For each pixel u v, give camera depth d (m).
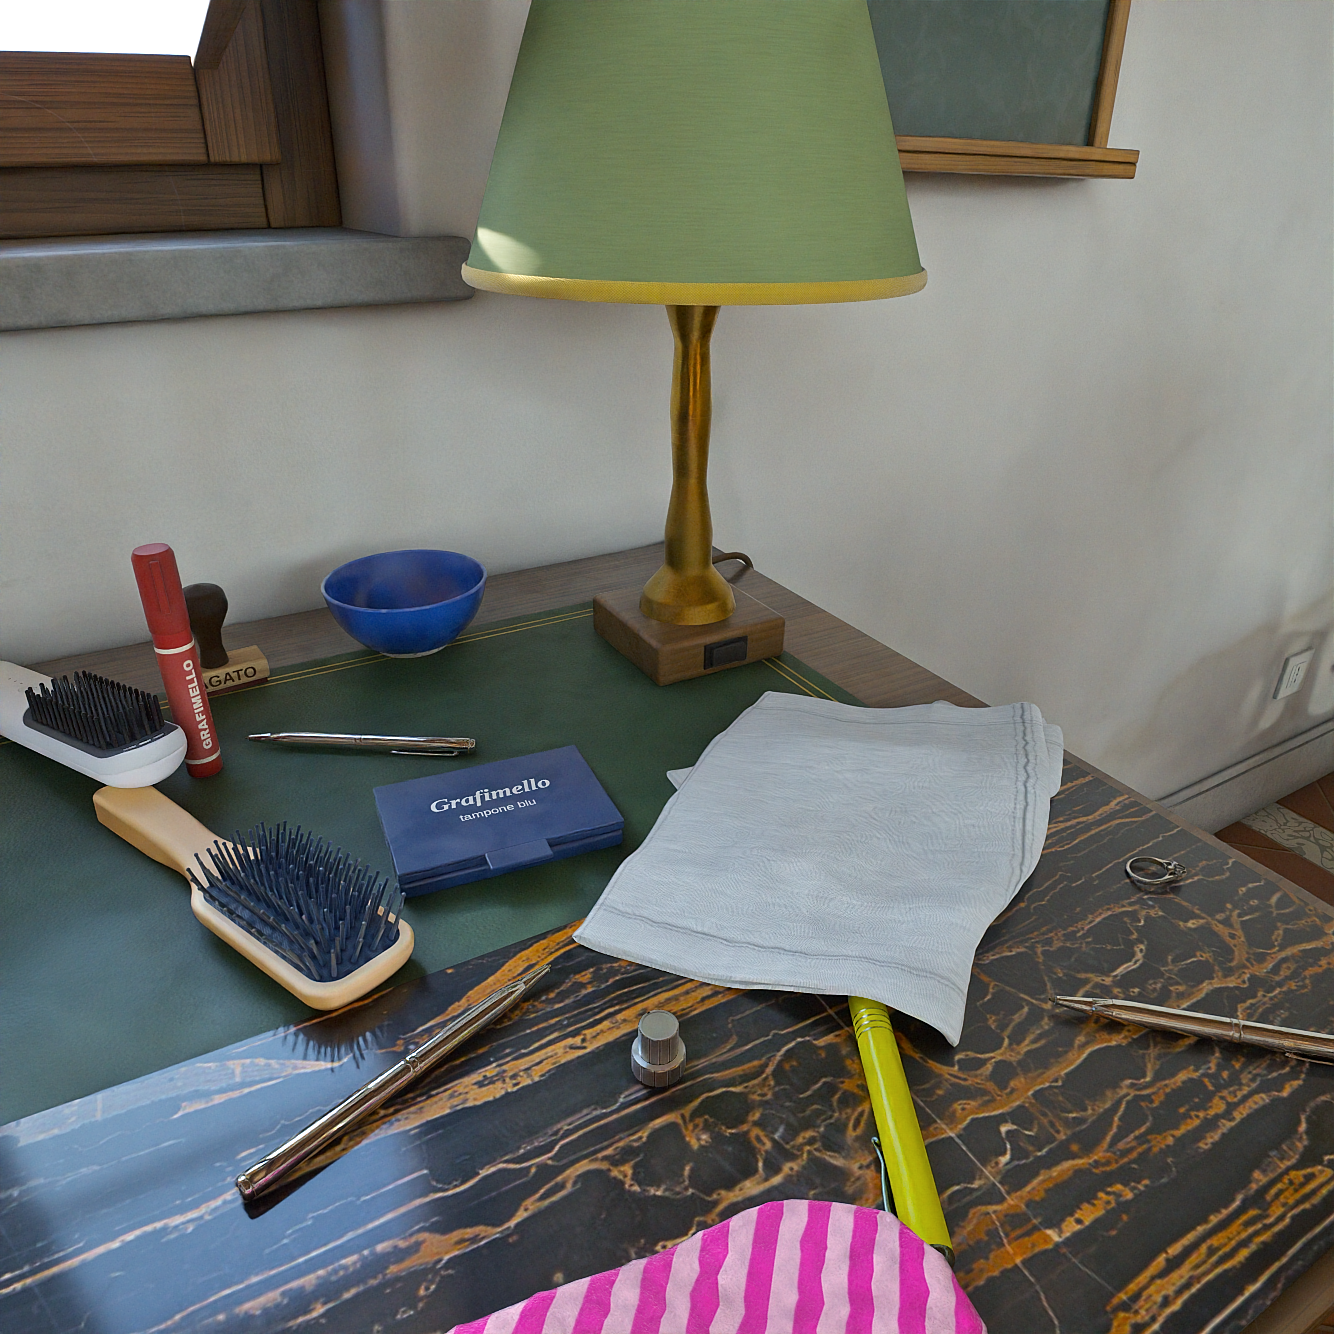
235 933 0.390
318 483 0.709
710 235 0.443
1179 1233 0.294
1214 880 0.449
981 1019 0.374
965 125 0.851
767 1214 0.296
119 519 0.650
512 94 0.492
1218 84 1.005
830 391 0.911
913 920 0.403
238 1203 0.301
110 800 0.473
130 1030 0.366
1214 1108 0.336
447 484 0.759
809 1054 0.358
